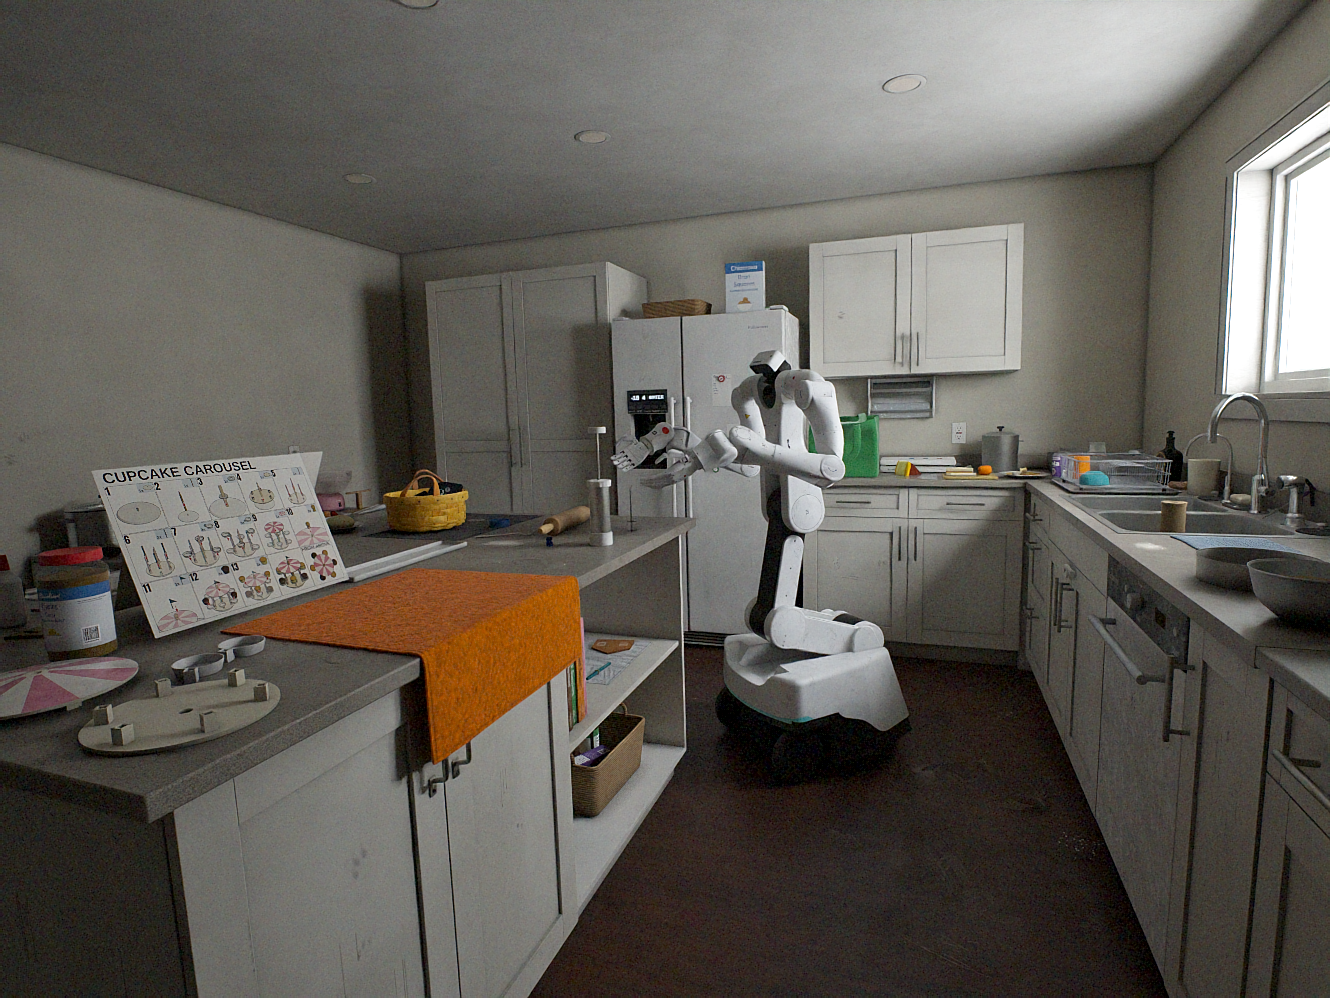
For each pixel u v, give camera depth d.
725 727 2.810
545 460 4.028
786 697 2.326
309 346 4.185
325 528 1.521
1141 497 2.547
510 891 1.352
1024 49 2.263
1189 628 1.301
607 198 3.757
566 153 3.087
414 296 4.900
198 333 3.530
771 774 2.437
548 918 1.495
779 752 2.330
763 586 2.547
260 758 0.792
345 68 2.270
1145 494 2.598
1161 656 1.442
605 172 3.348
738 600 3.593
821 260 3.639
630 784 2.176
